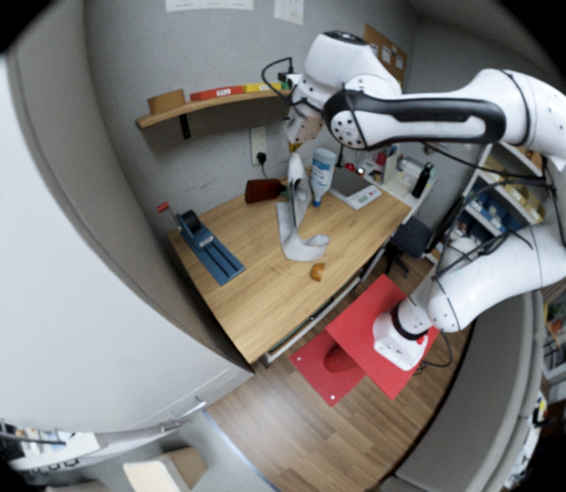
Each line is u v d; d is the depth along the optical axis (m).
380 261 1.664
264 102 0.615
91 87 0.194
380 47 0.629
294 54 0.505
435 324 0.265
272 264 0.611
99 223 0.129
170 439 0.761
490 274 0.190
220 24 0.290
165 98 0.315
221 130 0.598
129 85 0.292
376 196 0.833
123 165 0.442
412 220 1.353
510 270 0.155
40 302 0.074
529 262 0.119
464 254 0.266
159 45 0.253
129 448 0.494
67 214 0.076
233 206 0.795
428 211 1.705
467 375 0.735
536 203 0.544
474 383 0.609
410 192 1.135
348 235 0.690
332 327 0.581
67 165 0.082
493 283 0.184
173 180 0.605
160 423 0.541
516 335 0.477
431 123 0.141
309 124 0.355
